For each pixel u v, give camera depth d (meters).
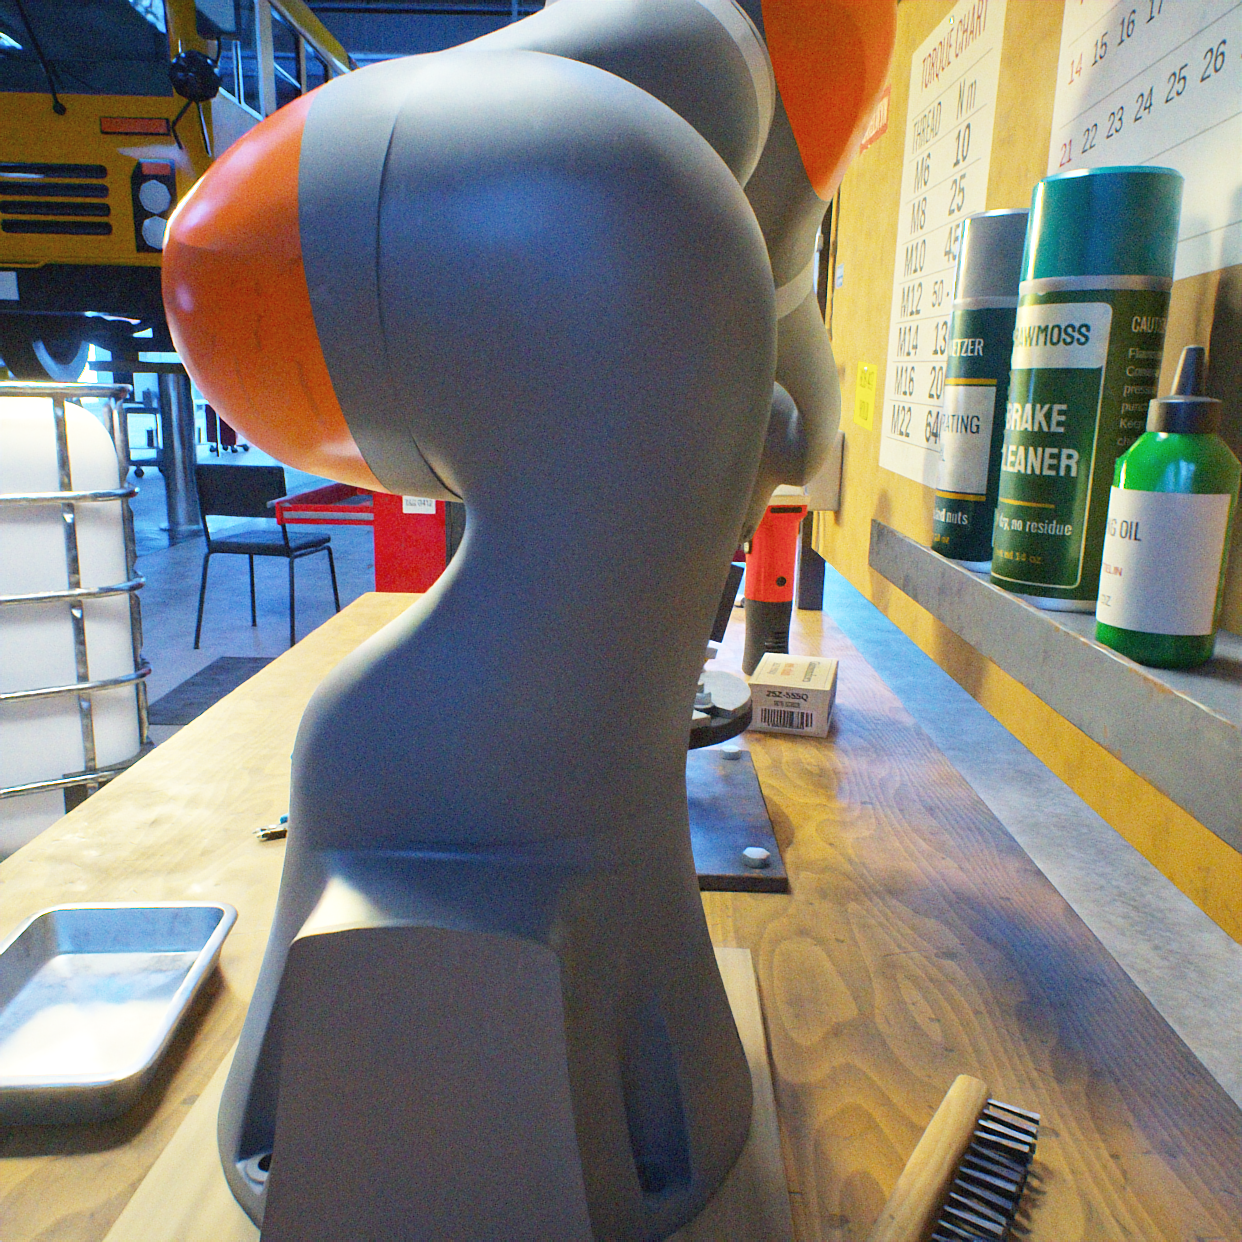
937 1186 0.432
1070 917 0.705
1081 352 0.495
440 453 0.383
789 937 0.671
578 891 0.387
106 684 2.368
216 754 0.978
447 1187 0.361
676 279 0.351
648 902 0.424
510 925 0.349
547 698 0.381
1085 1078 0.540
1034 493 0.517
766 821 0.819
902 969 0.637
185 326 0.397
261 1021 0.442
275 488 4.640
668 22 0.505
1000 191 0.814
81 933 0.632
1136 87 0.593
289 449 0.414
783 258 0.817
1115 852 2.871
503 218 0.340
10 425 2.221
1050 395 0.505
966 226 0.610
